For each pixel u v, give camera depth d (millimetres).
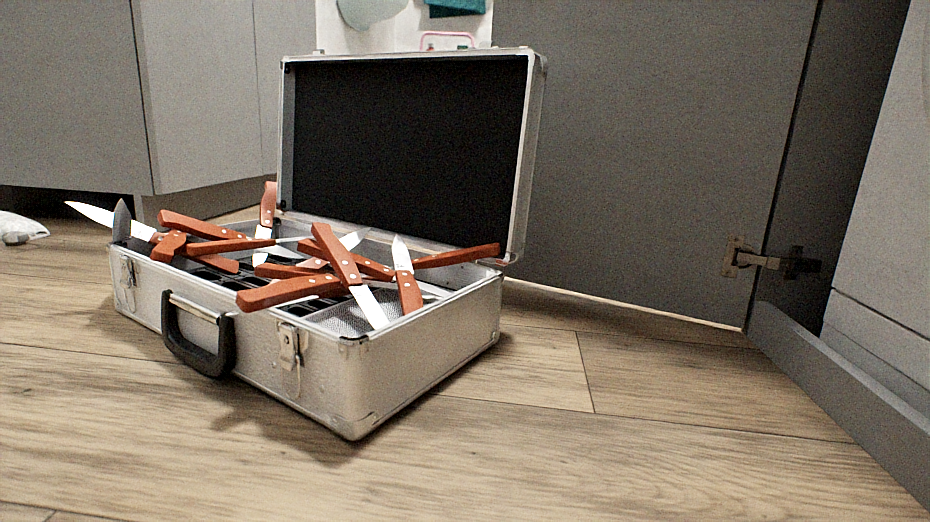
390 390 436
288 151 820
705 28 624
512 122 592
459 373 540
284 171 820
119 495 348
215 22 1115
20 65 960
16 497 341
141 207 1009
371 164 728
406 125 683
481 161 623
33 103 979
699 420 476
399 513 345
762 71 604
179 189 1044
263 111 1350
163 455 390
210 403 461
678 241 695
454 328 511
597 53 696
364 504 352
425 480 378
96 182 1007
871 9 561
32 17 931
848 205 619
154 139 966
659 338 660
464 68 621
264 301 433
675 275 707
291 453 400
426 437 429
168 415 440
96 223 1113
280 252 767
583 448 426
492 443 426
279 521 333
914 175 467
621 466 406
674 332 682
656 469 404
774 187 624
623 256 739
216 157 1160
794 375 561
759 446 442
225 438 414
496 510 353
